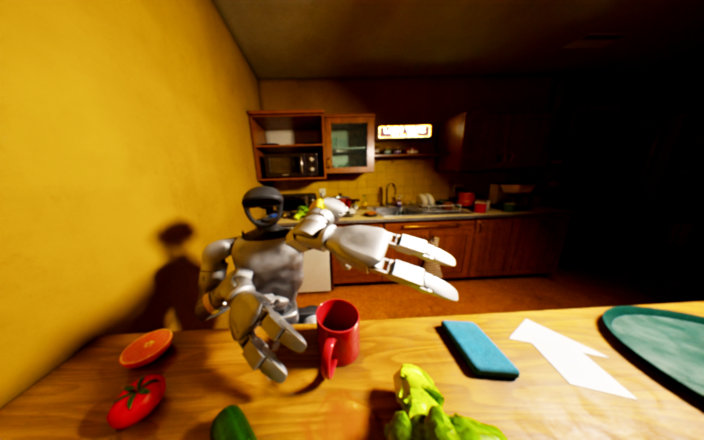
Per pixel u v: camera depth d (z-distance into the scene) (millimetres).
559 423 224
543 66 1622
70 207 347
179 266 607
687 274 1657
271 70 1550
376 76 1696
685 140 1968
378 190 1963
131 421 226
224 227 917
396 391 250
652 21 1162
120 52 458
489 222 1487
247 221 1226
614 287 1509
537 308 1306
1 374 262
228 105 1049
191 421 237
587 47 1380
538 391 257
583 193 4773
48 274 313
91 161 384
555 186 1923
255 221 482
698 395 238
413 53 1393
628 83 1810
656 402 241
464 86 1761
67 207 343
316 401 254
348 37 1213
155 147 543
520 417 230
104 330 388
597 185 4531
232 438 198
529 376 276
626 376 272
